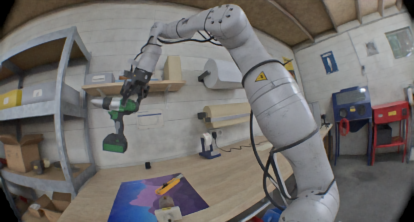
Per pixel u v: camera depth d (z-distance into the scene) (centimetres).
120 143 43.1
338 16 110.7
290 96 15.7
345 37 130.1
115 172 64.2
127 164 78.3
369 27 74.3
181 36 35.2
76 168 44.3
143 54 42.3
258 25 174.8
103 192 37.9
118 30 84.9
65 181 29.3
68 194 42.3
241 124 133.5
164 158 92.6
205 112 105.7
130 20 90.7
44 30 39.6
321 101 202.4
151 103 94.2
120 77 74.9
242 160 73.3
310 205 10.9
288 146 15.6
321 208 9.6
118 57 84.4
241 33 24.3
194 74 115.4
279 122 15.8
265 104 17.4
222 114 102.2
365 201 39.0
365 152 110.6
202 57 122.2
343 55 144.9
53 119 50.9
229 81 103.7
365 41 93.7
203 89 117.7
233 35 24.3
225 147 113.6
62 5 46.1
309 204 11.2
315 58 200.8
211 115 97.5
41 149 39.7
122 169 70.8
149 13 100.4
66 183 29.3
